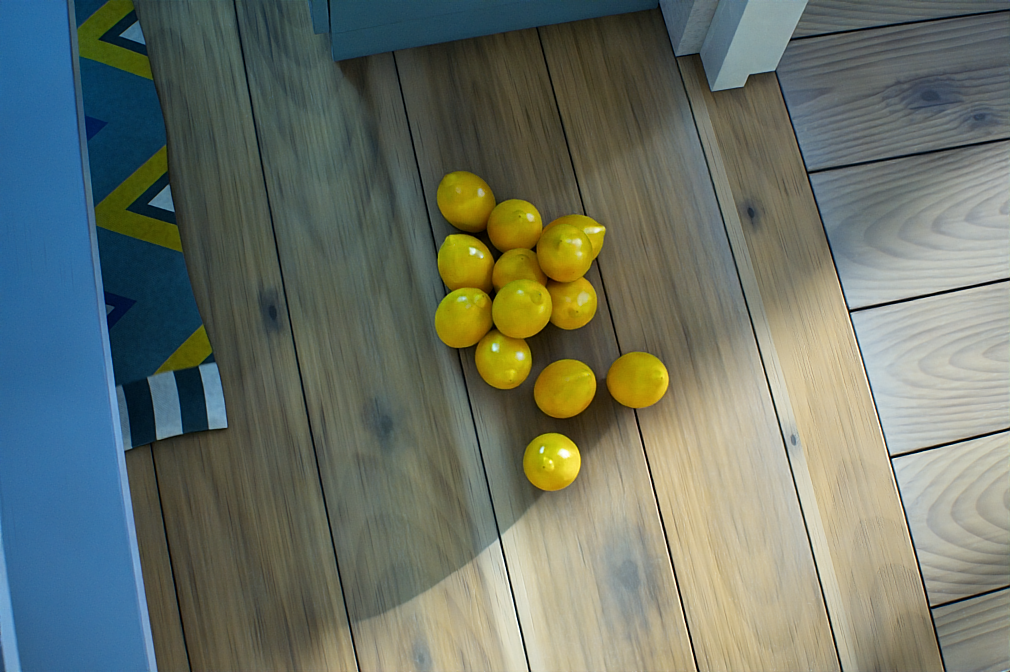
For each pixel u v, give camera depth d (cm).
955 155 187.0
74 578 142.0
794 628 168.4
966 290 181.7
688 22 180.0
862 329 179.3
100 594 141.7
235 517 168.3
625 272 179.5
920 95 189.1
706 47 185.1
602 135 184.5
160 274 174.8
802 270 181.0
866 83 189.1
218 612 165.1
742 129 185.9
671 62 188.0
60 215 152.5
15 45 157.9
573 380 167.2
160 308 173.6
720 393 175.9
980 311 181.0
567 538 169.9
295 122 182.5
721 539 170.9
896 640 168.6
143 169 178.5
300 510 169.0
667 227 181.5
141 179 178.1
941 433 176.1
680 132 185.2
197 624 164.5
